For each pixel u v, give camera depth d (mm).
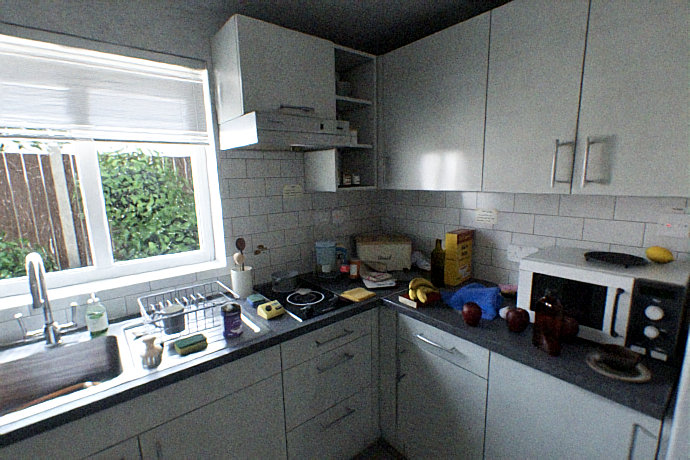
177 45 1442
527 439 1144
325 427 1456
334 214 2073
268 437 1317
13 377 1108
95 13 1257
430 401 1474
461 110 1438
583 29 1069
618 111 1028
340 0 1460
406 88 1653
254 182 1738
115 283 1452
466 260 1794
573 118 1122
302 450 1439
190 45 1474
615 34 1010
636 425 868
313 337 1399
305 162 1895
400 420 1649
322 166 1768
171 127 1501
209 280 1652
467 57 1385
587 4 1053
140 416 1007
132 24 1333
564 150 1155
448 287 1708
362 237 2134
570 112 1127
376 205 2334
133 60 1382
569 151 1144
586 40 1076
